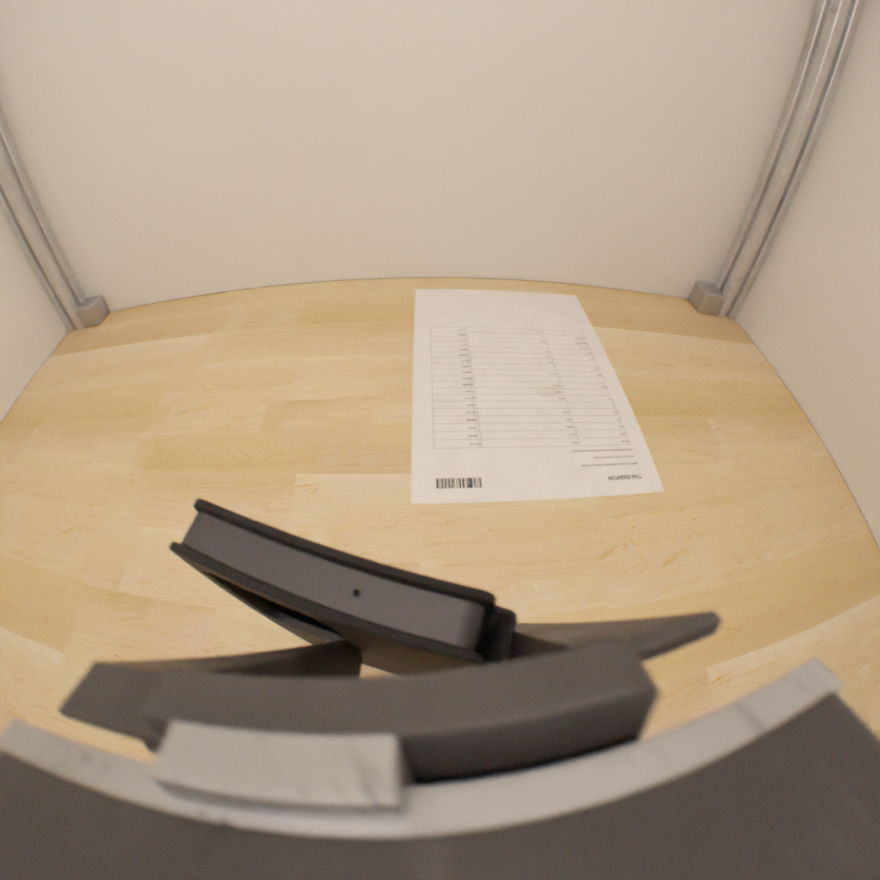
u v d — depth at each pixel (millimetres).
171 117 279
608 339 422
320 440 318
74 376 369
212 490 282
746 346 444
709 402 365
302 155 348
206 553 83
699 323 467
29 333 355
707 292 460
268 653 72
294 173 363
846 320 286
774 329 407
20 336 339
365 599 80
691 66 254
